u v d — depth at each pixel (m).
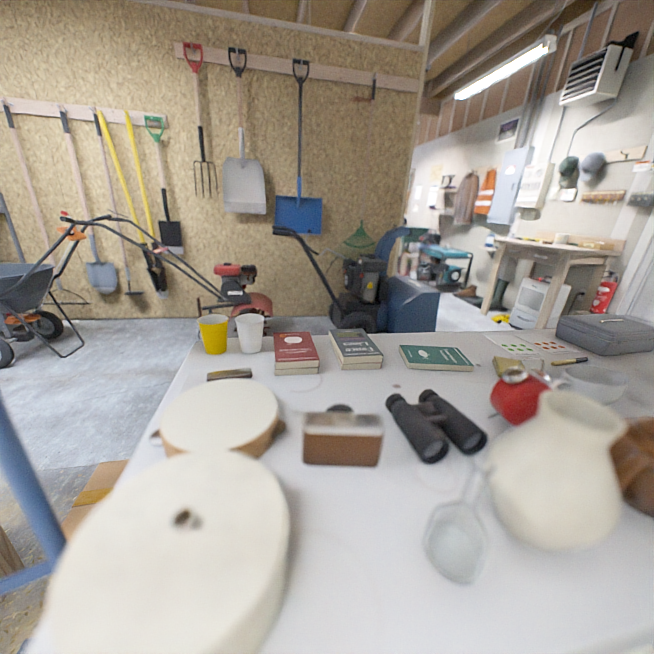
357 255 2.922
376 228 2.933
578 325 0.954
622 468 0.374
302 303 3.098
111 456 1.333
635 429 0.417
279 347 0.753
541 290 2.818
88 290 2.665
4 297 1.819
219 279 2.842
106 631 0.211
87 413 1.586
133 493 0.310
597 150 2.742
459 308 3.761
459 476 0.457
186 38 2.133
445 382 0.712
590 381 0.686
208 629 0.215
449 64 4.417
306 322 3.014
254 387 0.568
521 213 3.581
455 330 3.032
